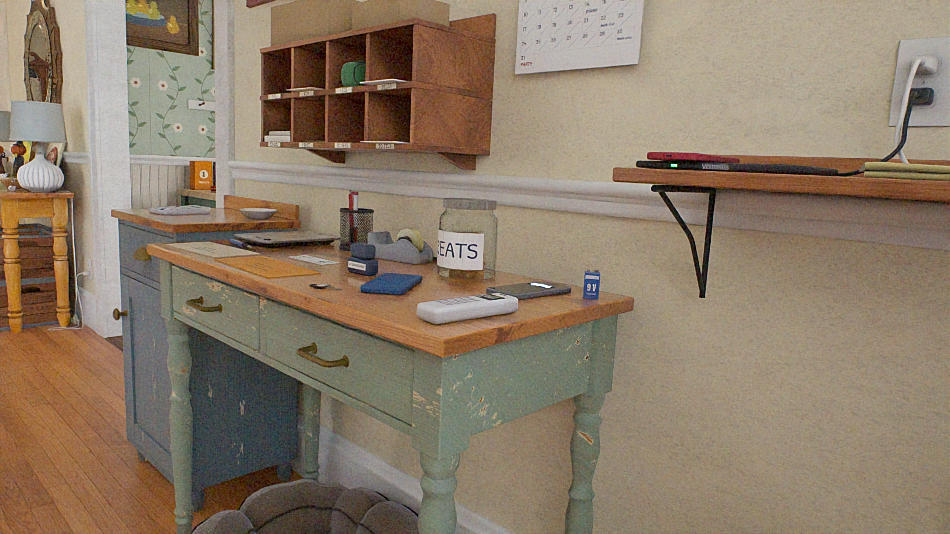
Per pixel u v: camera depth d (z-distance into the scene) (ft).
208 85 14.241
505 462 4.587
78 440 7.078
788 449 3.201
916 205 2.677
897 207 2.723
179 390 4.950
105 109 10.521
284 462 6.378
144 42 13.060
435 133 4.059
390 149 4.072
